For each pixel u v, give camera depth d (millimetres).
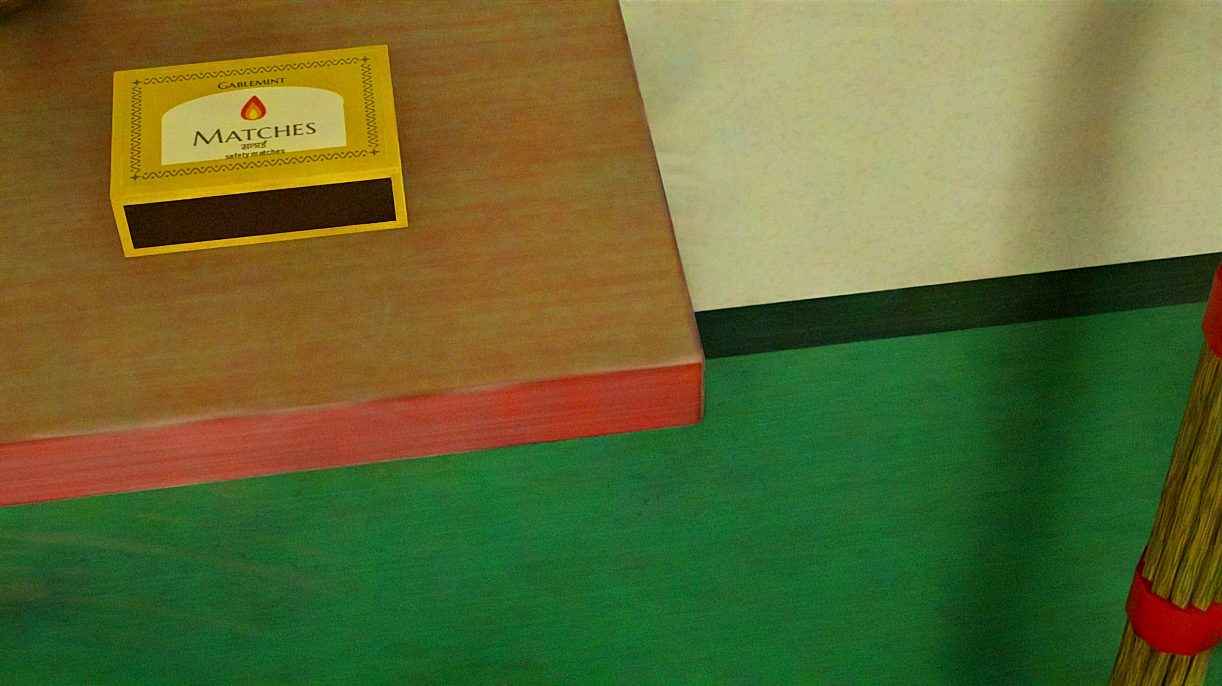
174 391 363
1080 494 732
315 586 707
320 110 391
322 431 365
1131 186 626
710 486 699
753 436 684
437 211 394
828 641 775
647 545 717
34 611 695
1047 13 574
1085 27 579
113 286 381
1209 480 596
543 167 402
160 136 386
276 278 382
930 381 677
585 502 696
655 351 368
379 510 684
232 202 380
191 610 707
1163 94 601
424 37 430
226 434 362
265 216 384
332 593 711
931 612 771
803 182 606
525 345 370
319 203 383
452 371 366
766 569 737
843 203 614
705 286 631
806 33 566
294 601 711
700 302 635
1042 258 643
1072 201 627
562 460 679
